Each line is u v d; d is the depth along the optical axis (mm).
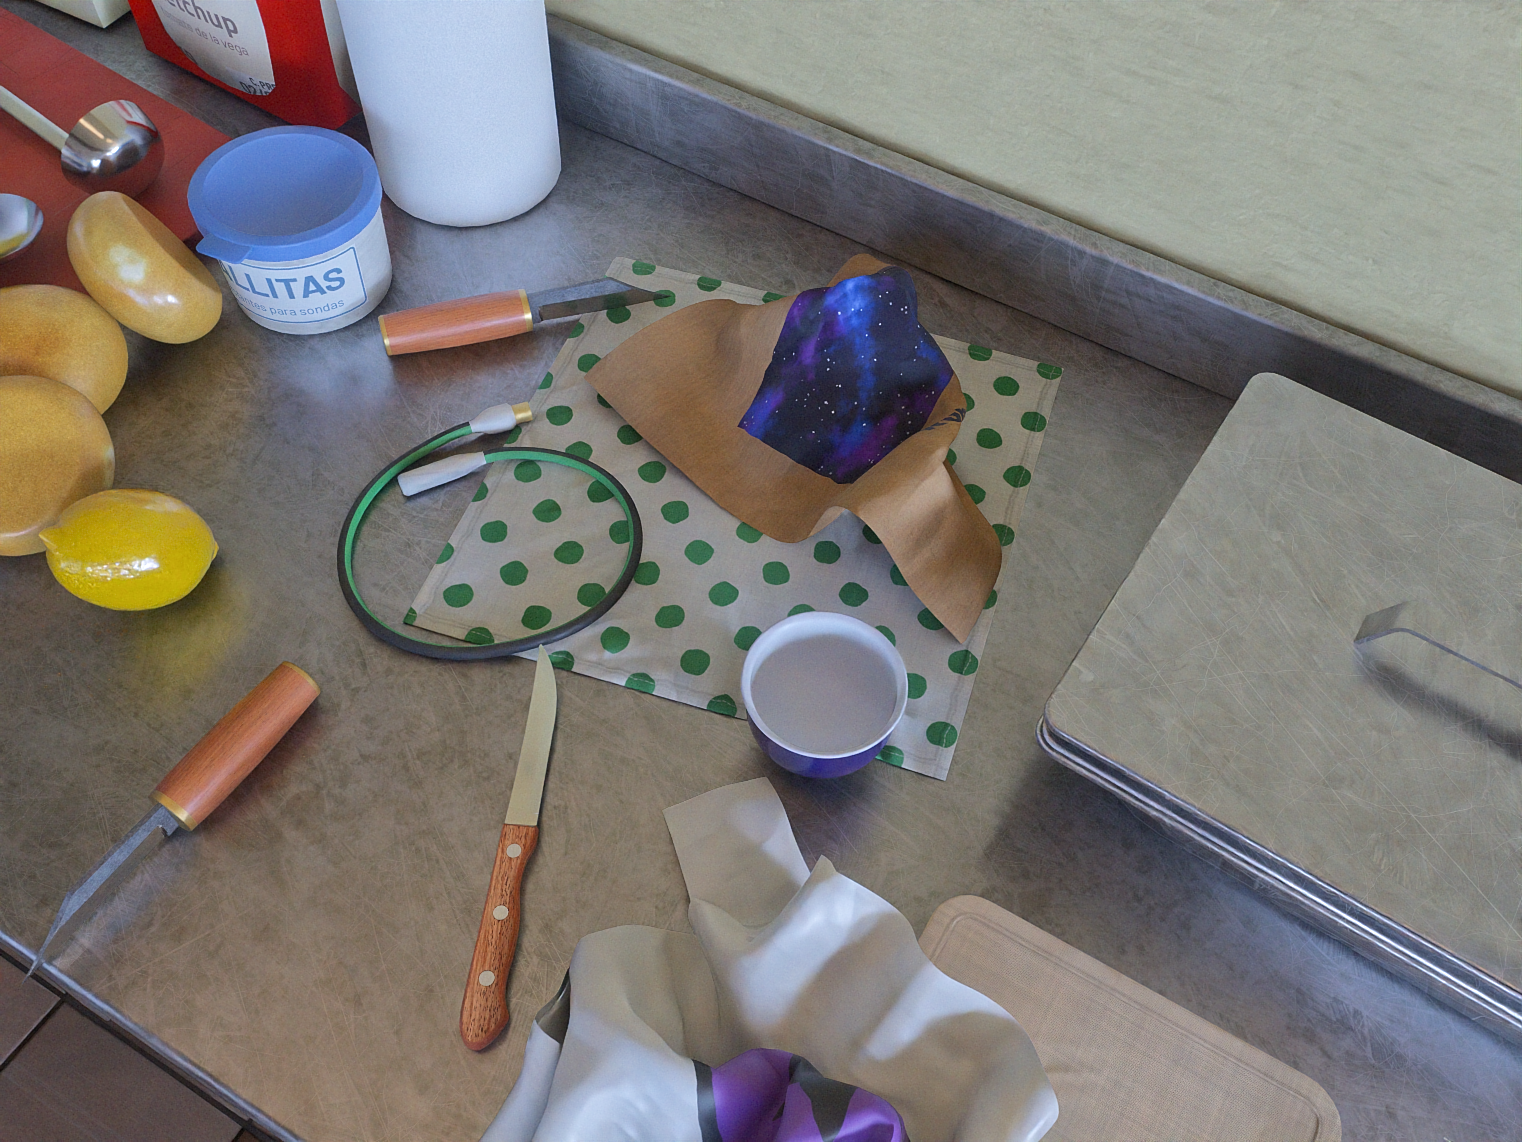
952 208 838
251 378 814
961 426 812
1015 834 664
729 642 719
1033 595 745
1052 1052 600
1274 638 635
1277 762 598
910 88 824
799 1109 510
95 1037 1412
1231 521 674
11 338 744
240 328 837
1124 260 801
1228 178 757
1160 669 623
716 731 690
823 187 881
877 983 570
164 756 670
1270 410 714
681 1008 597
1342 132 704
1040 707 705
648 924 631
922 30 791
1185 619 639
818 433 770
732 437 795
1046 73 769
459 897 634
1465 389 751
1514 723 614
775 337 785
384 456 783
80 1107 1373
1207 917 643
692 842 646
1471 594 654
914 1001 556
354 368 822
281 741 677
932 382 773
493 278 870
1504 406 745
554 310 842
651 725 690
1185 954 632
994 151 826
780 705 667
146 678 694
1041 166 816
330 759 672
